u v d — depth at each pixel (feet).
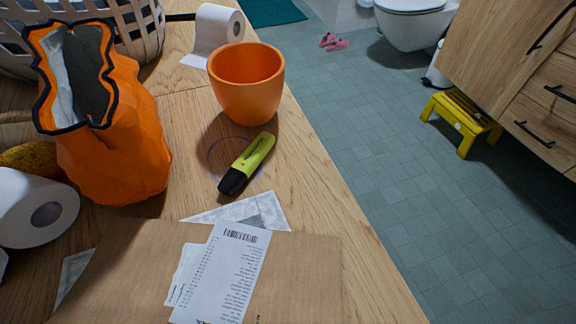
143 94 1.488
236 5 2.632
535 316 3.906
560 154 4.017
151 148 1.247
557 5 3.723
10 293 1.142
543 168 5.411
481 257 4.343
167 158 1.349
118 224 1.276
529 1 3.920
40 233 1.189
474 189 5.089
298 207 1.377
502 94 4.482
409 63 7.402
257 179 1.471
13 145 1.572
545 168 5.412
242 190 1.429
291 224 1.323
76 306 1.066
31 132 1.632
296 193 1.425
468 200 4.949
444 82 6.612
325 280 1.152
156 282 1.127
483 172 5.322
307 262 1.192
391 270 1.207
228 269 1.167
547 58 3.890
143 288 1.111
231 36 2.094
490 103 4.706
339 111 6.249
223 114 1.757
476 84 4.847
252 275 1.154
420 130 5.946
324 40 7.899
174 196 1.400
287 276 1.156
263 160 1.547
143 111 1.300
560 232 4.638
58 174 1.413
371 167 5.336
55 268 1.186
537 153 4.254
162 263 1.176
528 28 3.973
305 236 1.261
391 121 6.090
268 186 1.446
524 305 3.970
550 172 5.357
